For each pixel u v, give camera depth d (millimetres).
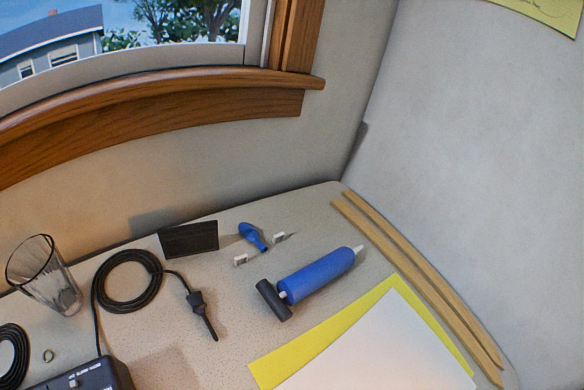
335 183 616
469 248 399
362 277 412
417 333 339
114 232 390
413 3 247
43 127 173
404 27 302
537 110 167
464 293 435
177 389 258
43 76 169
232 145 404
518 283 300
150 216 417
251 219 476
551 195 199
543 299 246
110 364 212
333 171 639
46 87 183
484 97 249
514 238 294
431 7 224
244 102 335
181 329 312
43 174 235
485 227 351
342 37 315
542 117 164
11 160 180
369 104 491
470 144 320
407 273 420
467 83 265
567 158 147
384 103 454
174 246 364
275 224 474
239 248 422
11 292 303
